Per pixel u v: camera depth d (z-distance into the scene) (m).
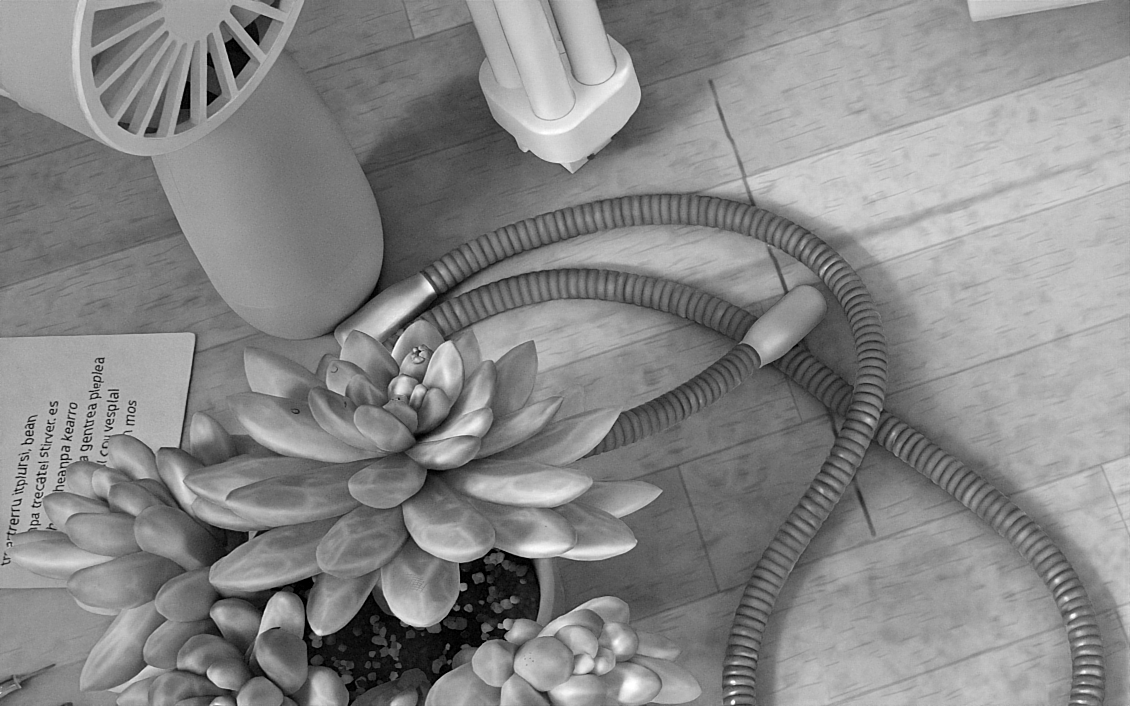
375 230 0.802
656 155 0.842
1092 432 0.793
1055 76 0.848
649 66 0.856
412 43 0.864
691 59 0.857
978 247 0.822
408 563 0.651
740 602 0.765
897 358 0.806
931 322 0.811
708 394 0.769
